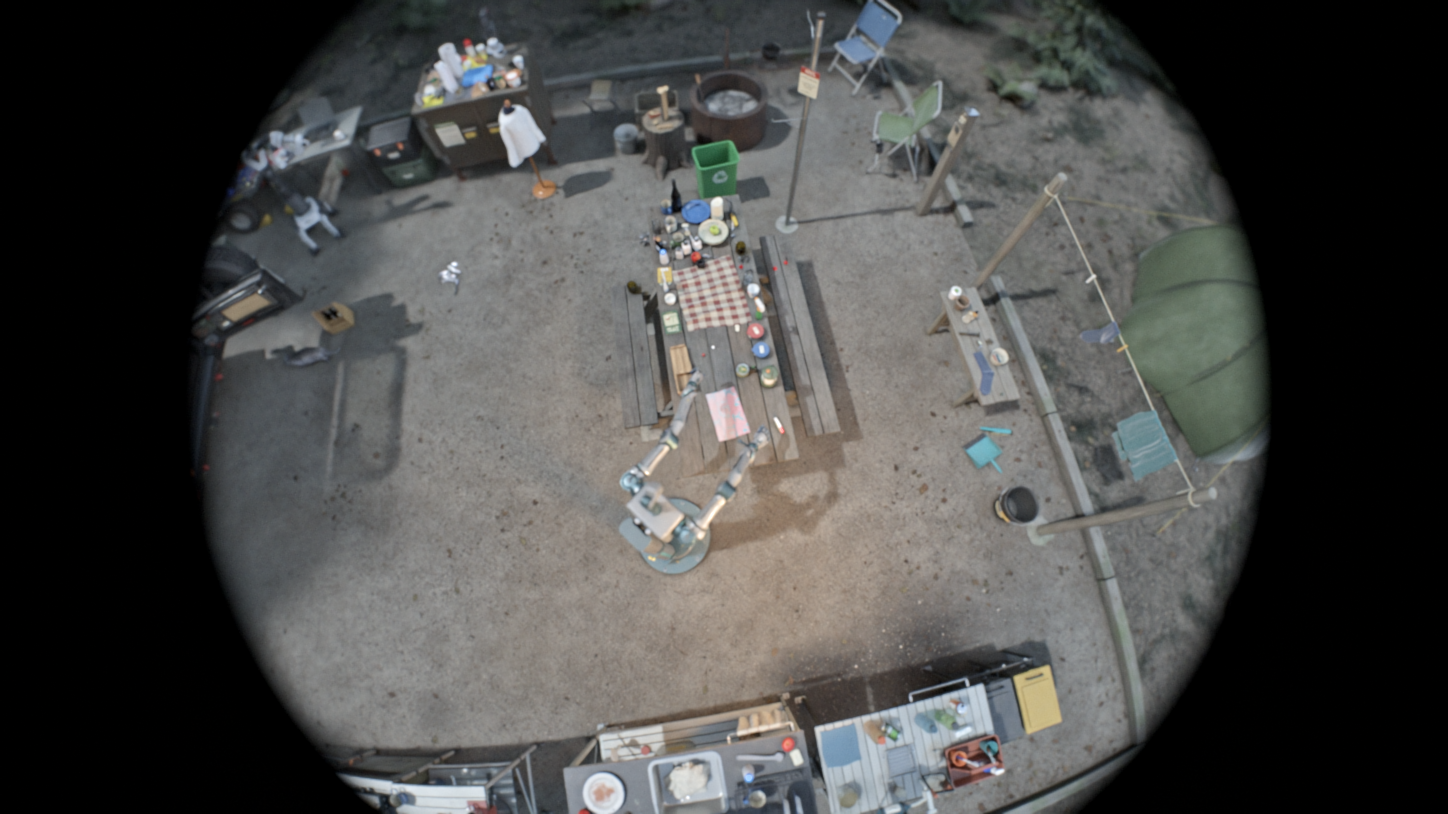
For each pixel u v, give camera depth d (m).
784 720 2.944
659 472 3.709
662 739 2.898
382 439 3.787
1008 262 4.449
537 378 3.993
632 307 3.738
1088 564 3.442
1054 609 3.329
